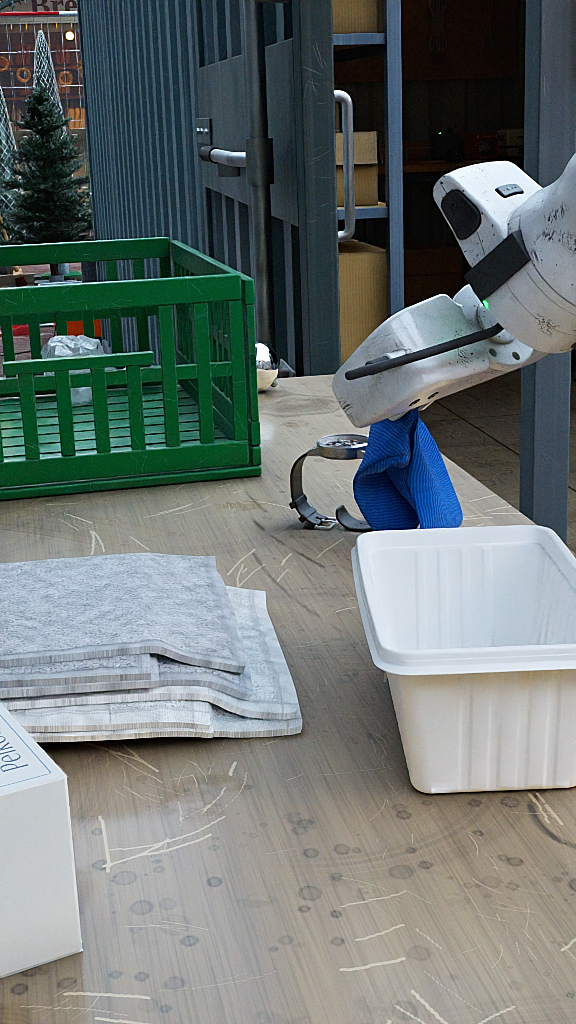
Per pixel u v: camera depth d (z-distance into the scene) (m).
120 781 0.657
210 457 1.177
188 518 1.078
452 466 1.205
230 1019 0.482
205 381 1.159
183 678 0.694
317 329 1.744
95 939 0.531
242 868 0.577
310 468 1.215
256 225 1.851
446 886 0.559
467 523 1.040
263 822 0.614
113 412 1.425
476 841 0.592
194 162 3.123
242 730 0.695
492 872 0.568
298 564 0.960
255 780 0.653
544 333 0.823
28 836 0.501
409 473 0.969
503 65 6.899
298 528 1.043
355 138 3.330
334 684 0.758
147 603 0.758
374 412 0.850
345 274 3.402
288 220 1.824
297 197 1.745
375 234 7.016
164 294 1.130
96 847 0.598
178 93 3.376
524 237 0.800
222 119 2.424
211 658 0.709
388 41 3.209
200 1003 0.491
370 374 0.802
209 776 0.658
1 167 10.073
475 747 0.620
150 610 0.747
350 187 1.810
